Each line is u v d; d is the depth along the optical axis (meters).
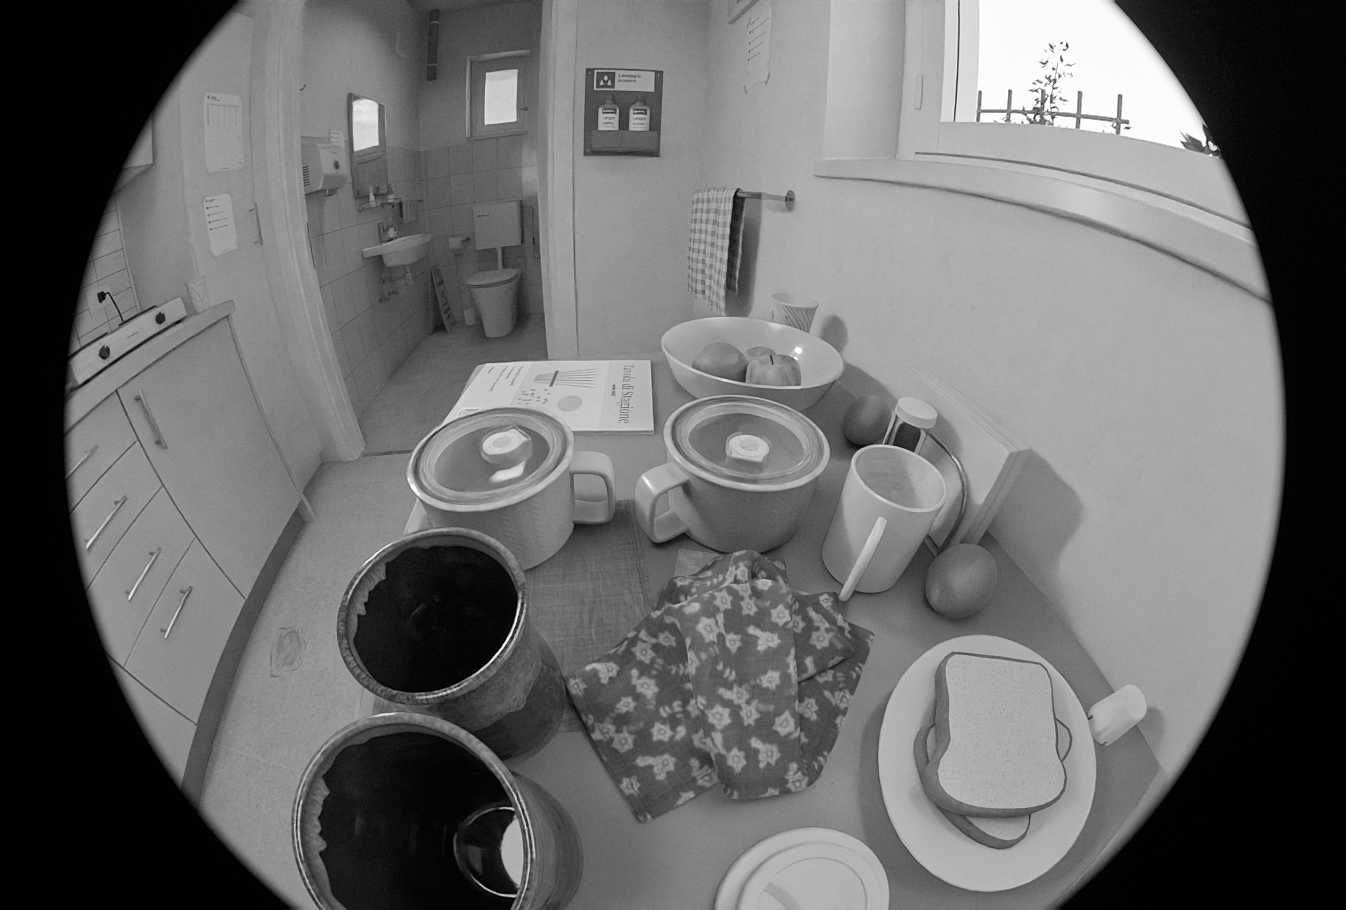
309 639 0.808
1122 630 0.187
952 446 0.312
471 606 0.198
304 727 0.591
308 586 0.958
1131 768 0.107
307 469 1.326
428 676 0.184
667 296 1.502
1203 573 0.120
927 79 0.460
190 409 0.599
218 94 0.469
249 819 0.314
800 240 0.724
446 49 1.938
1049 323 0.275
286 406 1.199
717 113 1.033
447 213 2.692
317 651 0.786
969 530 0.293
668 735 0.199
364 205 1.712
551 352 1.651
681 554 0.328
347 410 1.478
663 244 1.390
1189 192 0.145
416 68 1.912
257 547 0.837
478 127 2.499
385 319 2.149
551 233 1.283
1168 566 0.154
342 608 0.125
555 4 0.827
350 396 1.742
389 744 0.097
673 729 0.203
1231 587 0.092
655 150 1.126
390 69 1.573
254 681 0.627
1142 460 0.188
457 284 3.029
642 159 1.207
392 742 0.098
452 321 3.043
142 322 0.449
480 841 0.129
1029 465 0.314
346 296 1.661
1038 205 0.243
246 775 0.403
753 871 0.126
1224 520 0.108
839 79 0.515
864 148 0.595
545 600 0.282
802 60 0.564
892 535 0.257
